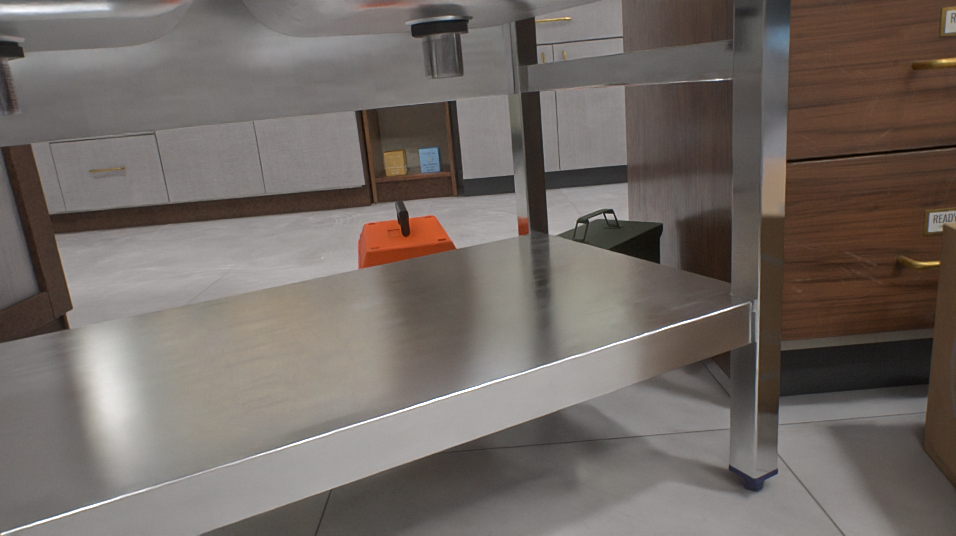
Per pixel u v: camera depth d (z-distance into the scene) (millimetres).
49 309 1475
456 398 595
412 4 622
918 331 969
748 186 727
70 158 3080
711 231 1149
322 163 3086
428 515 840
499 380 613
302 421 569
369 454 566
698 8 1117
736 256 761
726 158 1049
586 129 3077
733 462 829
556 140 3090
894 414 969
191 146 3066
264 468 526
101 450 551
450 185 3251
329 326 799
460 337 725
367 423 560
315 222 2909
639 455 927
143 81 880
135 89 877
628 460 918
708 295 783
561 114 3060
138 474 509
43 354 793
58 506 476
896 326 946
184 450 538
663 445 946
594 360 661
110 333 848
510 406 624
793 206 903
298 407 595
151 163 3086
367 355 699
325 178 3103
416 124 3499
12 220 1411
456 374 633
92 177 3102
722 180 1075
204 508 510
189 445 546
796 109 870
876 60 855
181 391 653
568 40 2978
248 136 3054
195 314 894
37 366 756
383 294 905
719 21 1028
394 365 667
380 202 3272
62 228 3234
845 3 837
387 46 1018
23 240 1439
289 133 3051
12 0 469
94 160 3082
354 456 560
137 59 872
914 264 889
